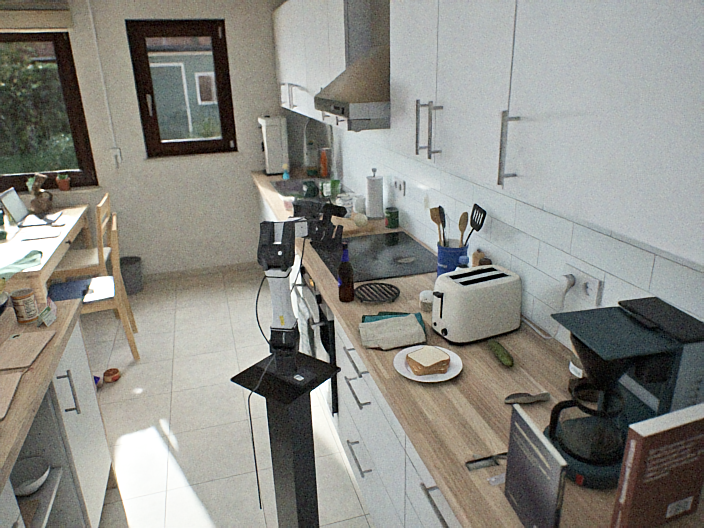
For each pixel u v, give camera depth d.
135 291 4.449
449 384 1.471
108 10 3.957
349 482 2.372
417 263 2.353
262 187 3.976
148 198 4.480
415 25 1.666
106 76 4.095
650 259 1.295
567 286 1.560
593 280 1.484
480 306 1.634
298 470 1.664
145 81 4.234
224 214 4.705
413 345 1.681
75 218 3.903
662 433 0.913
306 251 2.567
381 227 2.911
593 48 0.953
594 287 1.484
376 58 2.091
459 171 1.504
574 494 1.087
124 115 4.220
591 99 0.973
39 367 1.599
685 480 0.986
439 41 1.523
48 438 1.721
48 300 1.958
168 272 4.729
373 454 1.846
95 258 3.949
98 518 2.004
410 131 1.811
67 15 3.839
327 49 2.729
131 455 2.579
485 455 1.202
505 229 1.909
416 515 1.468
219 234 4.752
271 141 4.294
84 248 4.469
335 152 4.131
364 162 3.438
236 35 4.256
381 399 1.662
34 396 1.456
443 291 1.664
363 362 1.661
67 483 1.793
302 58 3.341
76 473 1.813
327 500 2.277
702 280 1.164
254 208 4.763
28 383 1.518
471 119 1.403
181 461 2.530
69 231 3.625
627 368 1.039
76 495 1.841
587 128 0.992
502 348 1.576
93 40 3.993
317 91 3.060
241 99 4.427
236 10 4.196
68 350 1.898
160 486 2.381
